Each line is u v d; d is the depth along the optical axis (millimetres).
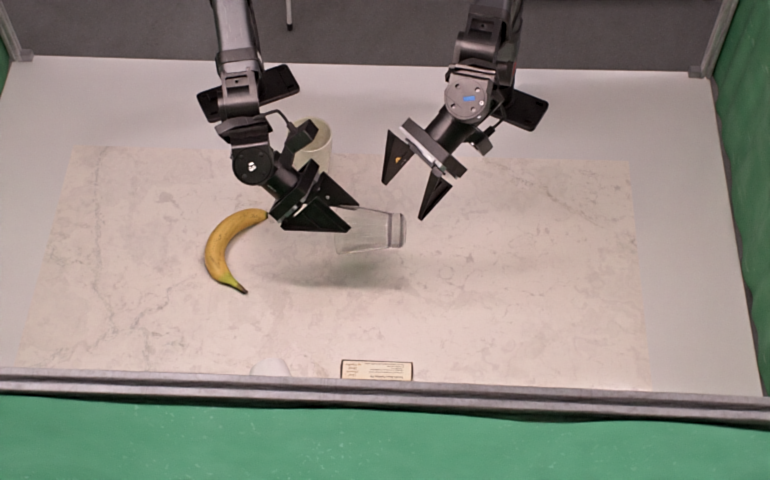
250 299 1796
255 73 1656
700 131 1979
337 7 3403
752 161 1786
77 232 1881
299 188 1612
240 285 1797
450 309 1777
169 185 1935
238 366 1726
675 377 1700
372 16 3377
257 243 1860
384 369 1618
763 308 1710
